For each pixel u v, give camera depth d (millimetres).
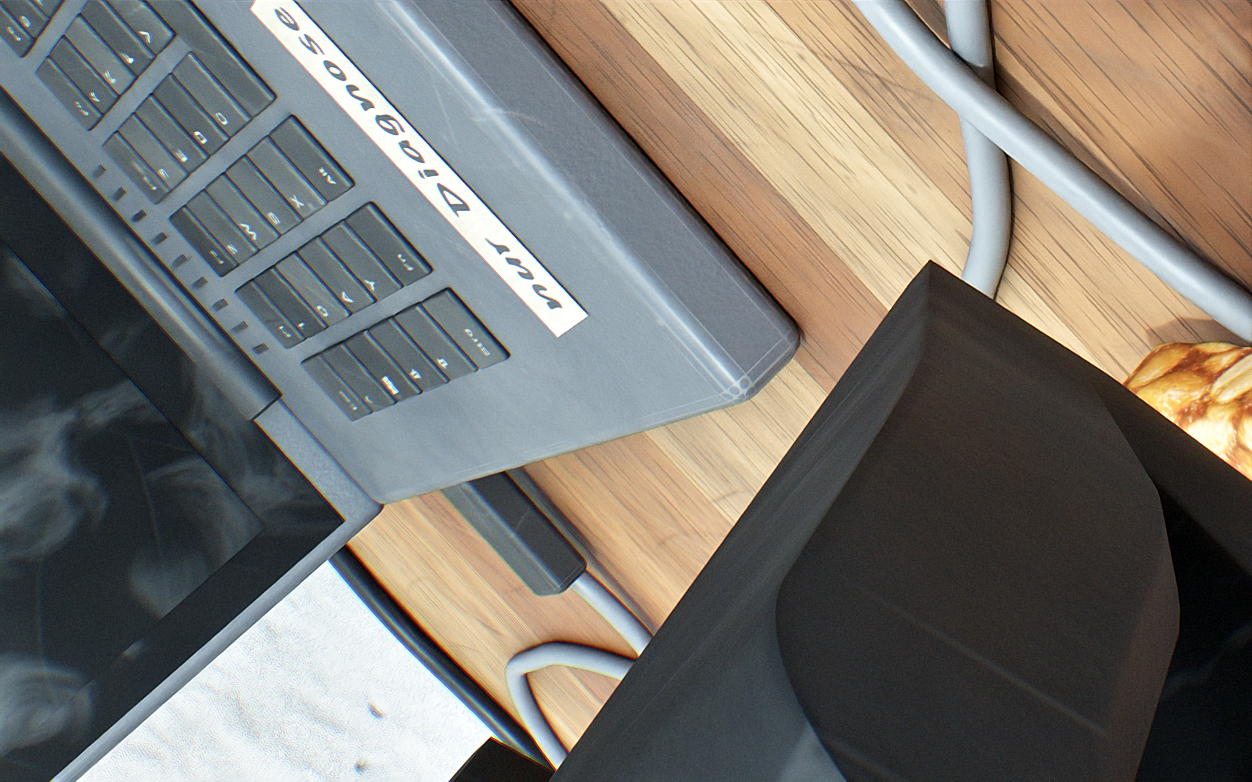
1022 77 368
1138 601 75
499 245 487
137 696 650
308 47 488
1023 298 409
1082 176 363
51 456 647
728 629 68
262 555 654
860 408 91
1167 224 368
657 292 461
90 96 593
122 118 594
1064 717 68
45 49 600
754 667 62
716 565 98
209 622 652
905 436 74
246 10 498
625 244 460
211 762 845
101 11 550
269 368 645
